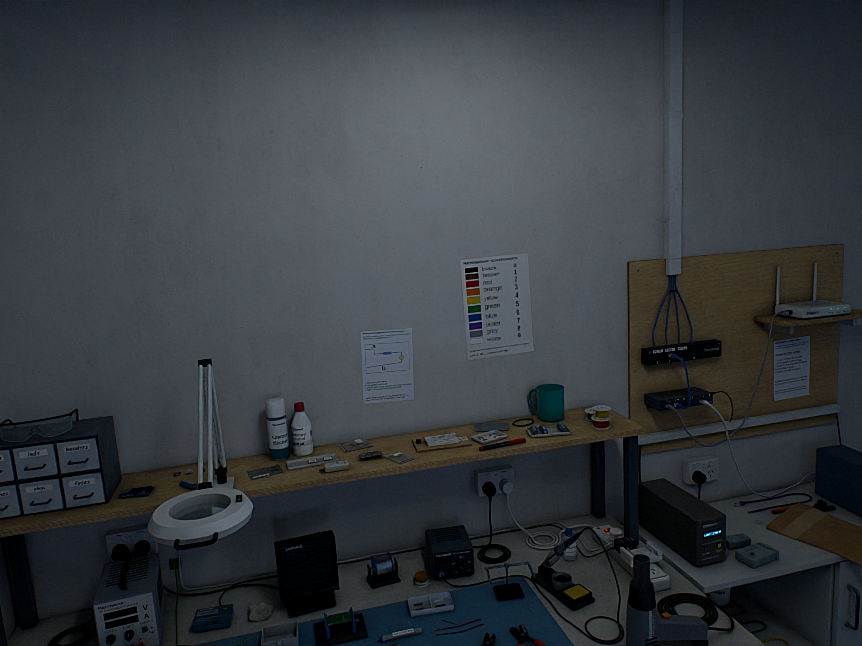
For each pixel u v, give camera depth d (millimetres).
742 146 2004
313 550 1612
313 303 1729
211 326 1669
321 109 1662
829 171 2103
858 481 1989
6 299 1538
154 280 1617
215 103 1595
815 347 2177
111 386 1627
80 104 1519
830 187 2113
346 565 1820
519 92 1793
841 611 1826
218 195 1627
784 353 2146
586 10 1809
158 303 1627
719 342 2033
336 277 1735
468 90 1754
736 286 2059
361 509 1850
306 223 1694
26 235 1529
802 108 2041
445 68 1730
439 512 1915
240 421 1724
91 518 1422
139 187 1578
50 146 1515
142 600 1478
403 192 1749
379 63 1683
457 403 1880
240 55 1594
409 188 1751
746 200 2036
